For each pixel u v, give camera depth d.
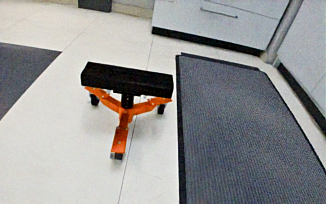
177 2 1.329
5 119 0.685
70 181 0.570
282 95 1.193
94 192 0.560
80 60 1.073
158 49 1.352
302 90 1.194
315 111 1.062
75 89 0.885
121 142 0.595
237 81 1.201
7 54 0.998
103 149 0.677
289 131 0.926
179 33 1.528
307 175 0.734
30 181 0.542
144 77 0.625
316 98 1.002
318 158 0.823
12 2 1.624
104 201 0.546
